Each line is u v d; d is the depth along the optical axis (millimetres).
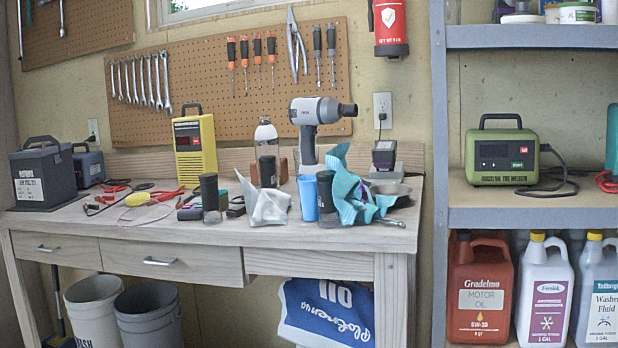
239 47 1670
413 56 1504
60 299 2365
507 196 1160
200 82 1752
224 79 1717
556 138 1402
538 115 1408
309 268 1181
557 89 1368
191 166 1637
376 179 1464
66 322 2392
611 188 1127
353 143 1637
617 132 1120
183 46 1742
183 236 1230
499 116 1265
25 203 1609
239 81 1699
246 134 1736
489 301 1213
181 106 1802
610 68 1290
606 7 1021
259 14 1642
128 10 1790
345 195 1092
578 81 1338
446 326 1383
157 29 1792
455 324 1259
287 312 1425
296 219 1217
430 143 1549
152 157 1904
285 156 1708
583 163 1386
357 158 1622
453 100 1493
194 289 2008
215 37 1691
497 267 1194
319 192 1114
